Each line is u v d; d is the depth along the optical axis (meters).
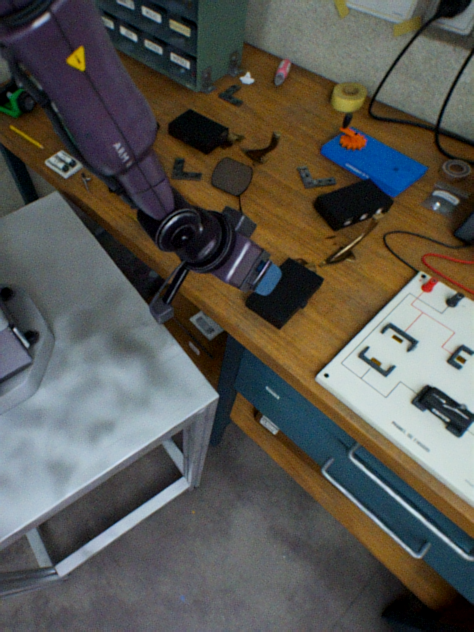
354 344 0.582
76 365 0.619
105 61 0.229
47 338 0.606
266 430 1.247
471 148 0.776
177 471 1.403
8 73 1.025
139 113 0.262
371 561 1.235
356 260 0.672
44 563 1.172
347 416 0.550
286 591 1.214
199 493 1.363
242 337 0.634
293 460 1.201
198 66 0.881
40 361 0.595
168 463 1.418
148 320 0.648
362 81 0.872
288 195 0.754
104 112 0.250
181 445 1.444
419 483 0.514
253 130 0.851
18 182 1.164
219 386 0.960
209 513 1.331
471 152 0.771
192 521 1.324
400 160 0.748
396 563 1.060
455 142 0.788
